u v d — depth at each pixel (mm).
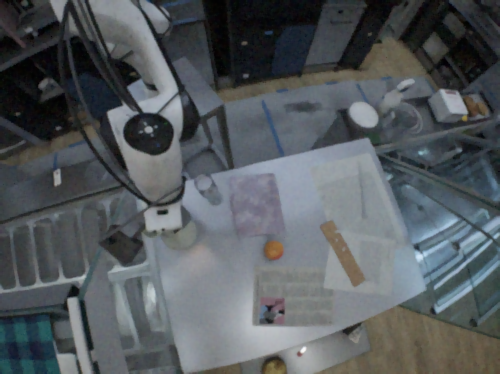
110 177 911
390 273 691
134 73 1578
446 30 1874
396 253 714
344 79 2237
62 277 841
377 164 816
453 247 548
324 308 660
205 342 624
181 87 353
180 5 1172
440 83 2252
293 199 768
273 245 666
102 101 1733
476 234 545
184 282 679
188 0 1133
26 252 915
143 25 283
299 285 682
